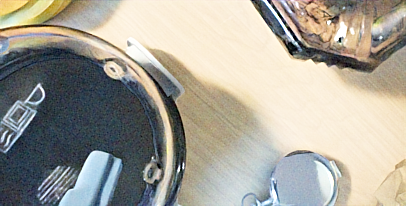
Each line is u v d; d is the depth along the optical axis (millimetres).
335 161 262
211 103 251
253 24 265
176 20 255
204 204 241
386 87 278
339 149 264
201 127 248
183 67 251
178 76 250
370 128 271
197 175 243
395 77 280
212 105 251
